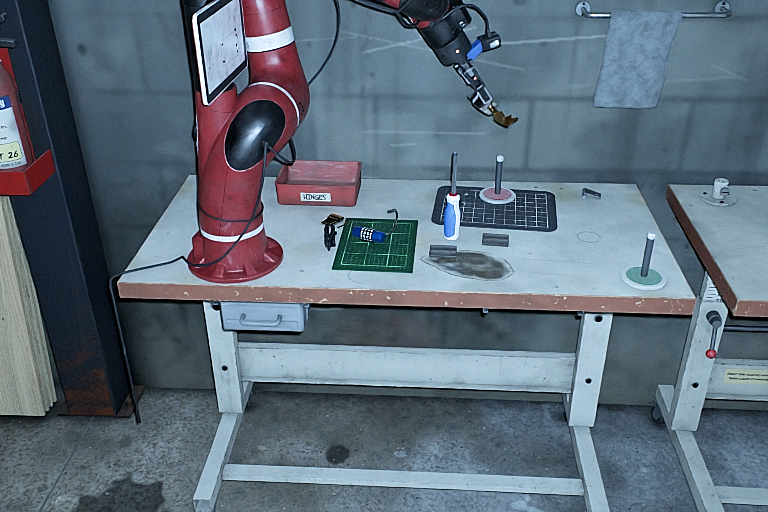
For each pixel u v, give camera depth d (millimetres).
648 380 2412
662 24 1792
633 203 1949
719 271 1674
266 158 1546
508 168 2083
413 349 2135
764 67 1909
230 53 1519
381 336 2392
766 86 1932
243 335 2423
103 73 2021
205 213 1603
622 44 1818
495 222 1863
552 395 2466
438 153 2074
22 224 2093
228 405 2237
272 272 1676
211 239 1636
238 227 1615
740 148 2016
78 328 2259
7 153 1848
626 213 1903
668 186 2040
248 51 1646
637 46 1825
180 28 1949
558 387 2173
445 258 1721
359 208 1937
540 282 1633
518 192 2004
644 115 1987
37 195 2045
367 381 2200
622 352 2365
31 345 2320
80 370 2339
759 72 1916
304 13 1910
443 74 1965
